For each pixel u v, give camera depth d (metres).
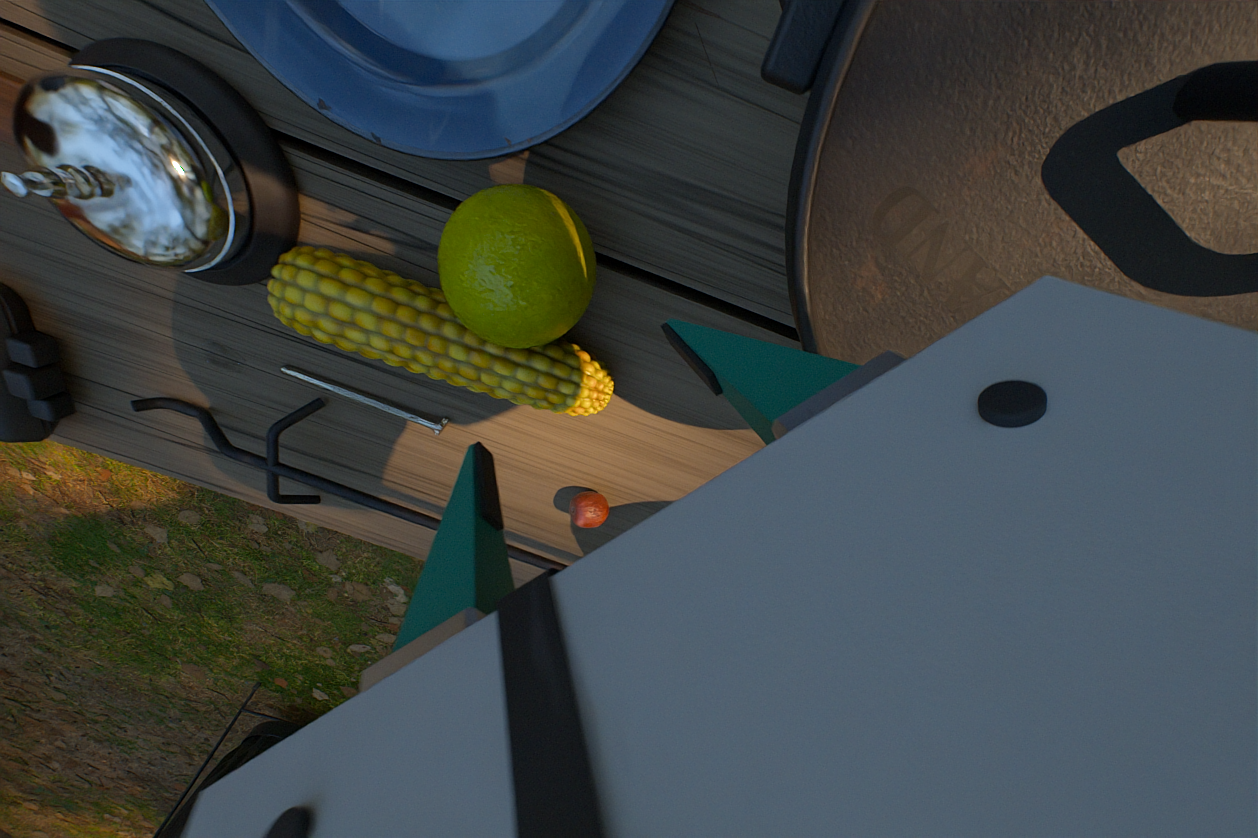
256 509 1.521
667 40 0.229
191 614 1.823
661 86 0.237
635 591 0.064
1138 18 0.121
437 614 0.101
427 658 0.072
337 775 0.066
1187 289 0.146
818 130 0.124
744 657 0.052
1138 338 0.056
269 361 0.338
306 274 0.261
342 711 0.073
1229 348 0.052
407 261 0.293
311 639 1.814
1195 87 0.123
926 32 0.128
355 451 0.367
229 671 1.978
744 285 0.277
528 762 0.054
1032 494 0.050
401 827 0.057
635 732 0.052
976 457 0.055
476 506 0.125
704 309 0.286
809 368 0.100
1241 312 0.148
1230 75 0.117
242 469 0.389
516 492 0.368
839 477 0.062
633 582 0.065
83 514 1.620
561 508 0.370
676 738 0.050
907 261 0.149
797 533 0.059
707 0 0.220
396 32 0.237
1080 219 0.141
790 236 0.142
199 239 0.254
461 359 0.271
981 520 0.051
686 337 0.133
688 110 0.241
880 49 0.130
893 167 0.142
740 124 0.241
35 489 1.590
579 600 0.067
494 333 0.234
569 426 0.335
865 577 0.052
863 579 0.052
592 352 0.307
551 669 0.061
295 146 0.277
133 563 1.715
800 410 0.090
